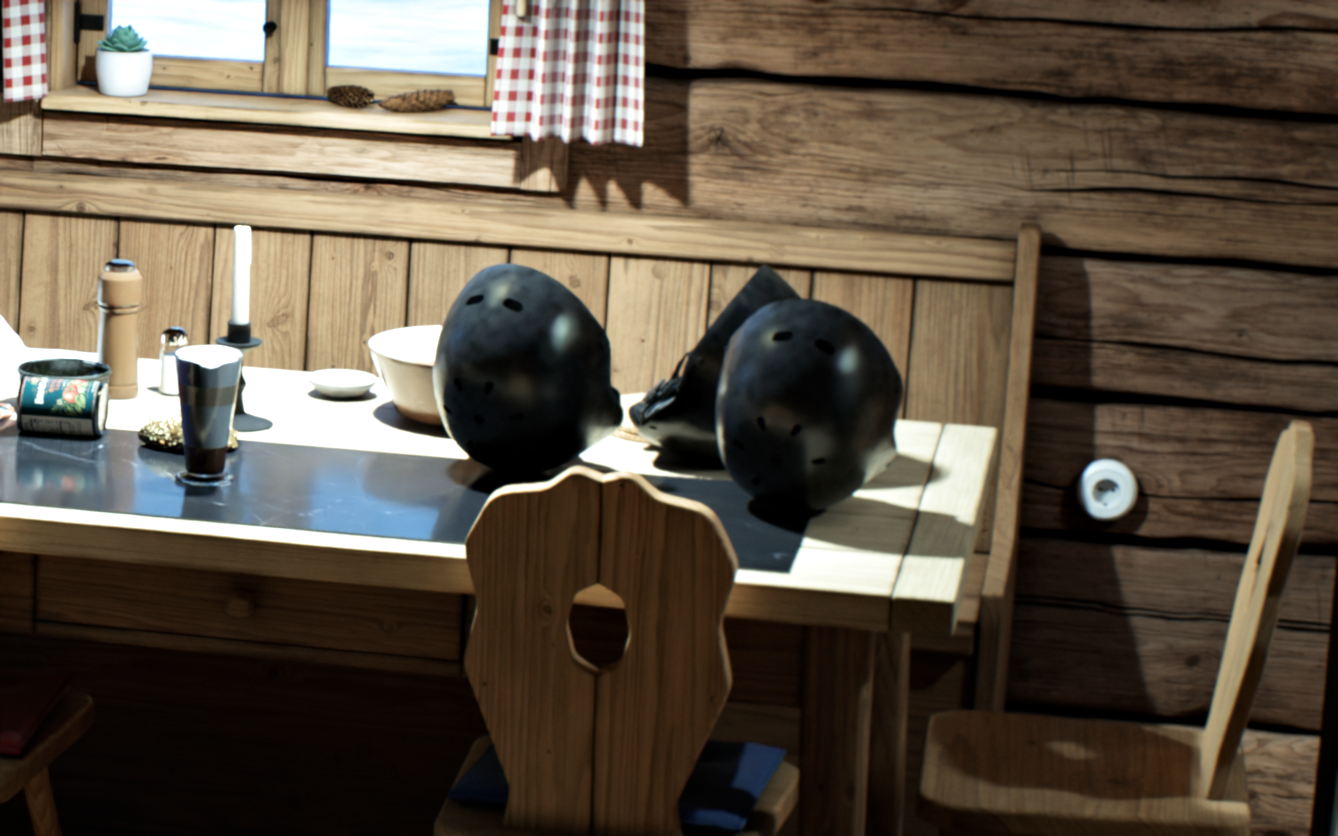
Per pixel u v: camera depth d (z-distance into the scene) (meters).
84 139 5.832
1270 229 5.396
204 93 5.842
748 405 4.432
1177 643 5.552
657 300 5.613
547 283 4.600
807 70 5.536
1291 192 5.376
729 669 4.231
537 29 5.528
